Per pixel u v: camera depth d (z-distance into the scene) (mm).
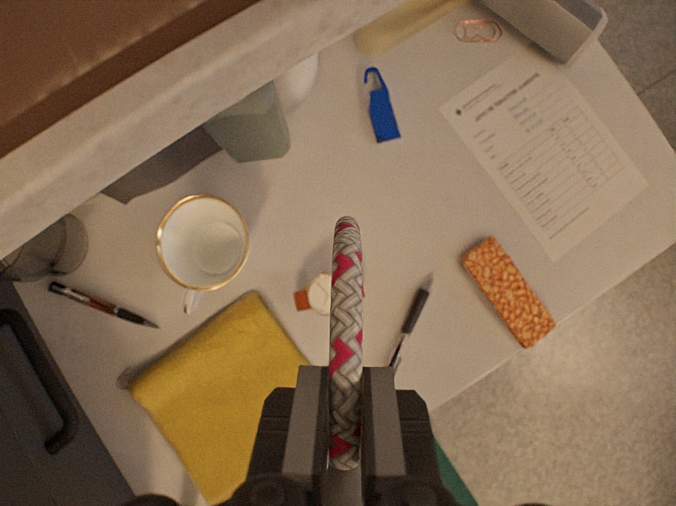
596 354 1426
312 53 101
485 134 570
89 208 576
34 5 79
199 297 521
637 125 567
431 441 100
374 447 93
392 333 556
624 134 567
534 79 574
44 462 439
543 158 566
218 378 547
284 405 111
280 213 570
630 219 559
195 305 515
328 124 576
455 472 829
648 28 1497
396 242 564
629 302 1435
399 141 572
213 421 543
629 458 1399
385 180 569
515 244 560
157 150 101
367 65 580
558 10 532
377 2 97
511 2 544
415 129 573
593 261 556
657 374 1416
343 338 115
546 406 1419
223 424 544
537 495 1399
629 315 1432
